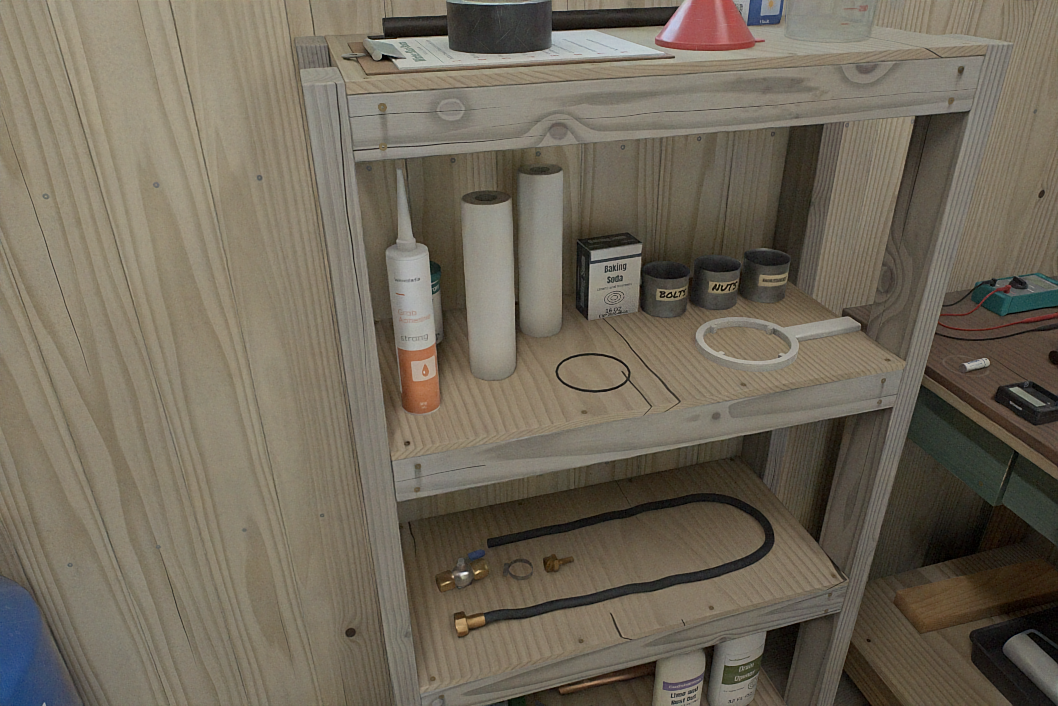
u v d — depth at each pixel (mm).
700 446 1545
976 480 1226
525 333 1161
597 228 1252
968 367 1201
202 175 1043
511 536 1358
